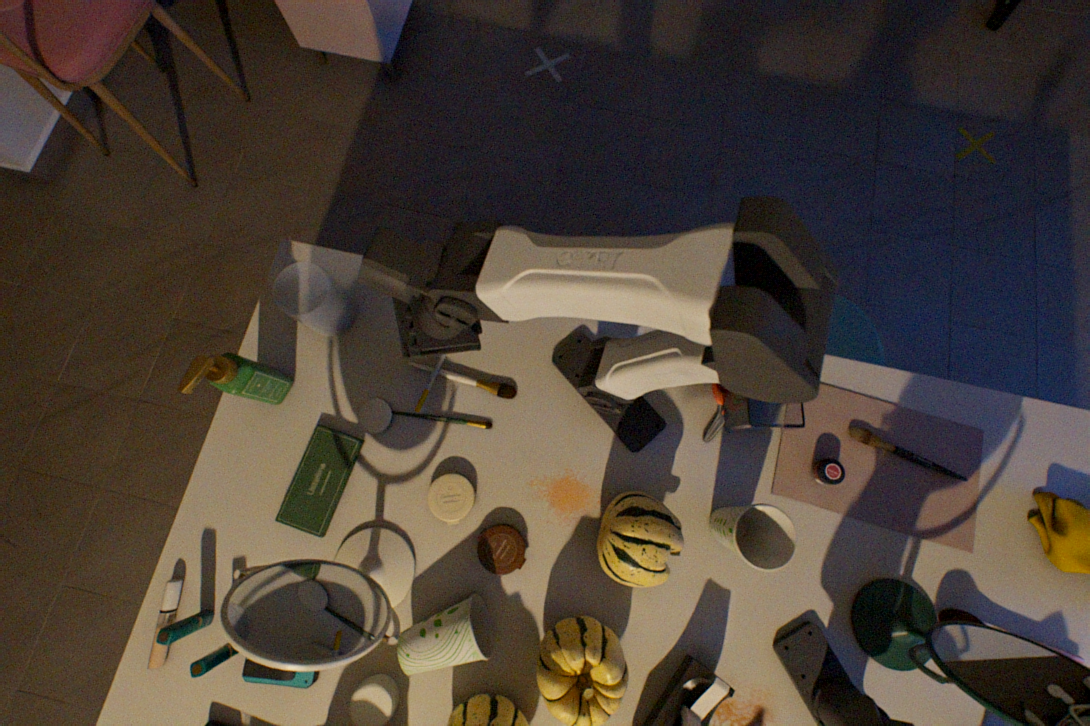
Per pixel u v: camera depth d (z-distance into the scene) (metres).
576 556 0.617
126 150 1.630
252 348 0.681
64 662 1.272
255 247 1.548
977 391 0.667
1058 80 1.696
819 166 1.616
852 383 0.670
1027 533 0.624
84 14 1.164
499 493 0.635
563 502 0.632
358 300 0.698
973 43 1.732
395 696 0.565
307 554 0.618
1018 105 1.672
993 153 1.627
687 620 0.600
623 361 0.457
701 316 0.250
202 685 0.584
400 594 0.599
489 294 0.327
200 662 0.525
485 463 0.644
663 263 0.265
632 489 0.637
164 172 1.610
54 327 1.485
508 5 1.771
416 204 1.583
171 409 1.427
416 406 0.637
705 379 0.380
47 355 1.465
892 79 1.696
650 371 0.414
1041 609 0.603
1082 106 1.671
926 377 0.672
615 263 0.281
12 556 1.332
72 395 1.436
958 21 1.755
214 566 0.615
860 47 1.728
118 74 1.701
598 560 0.616
